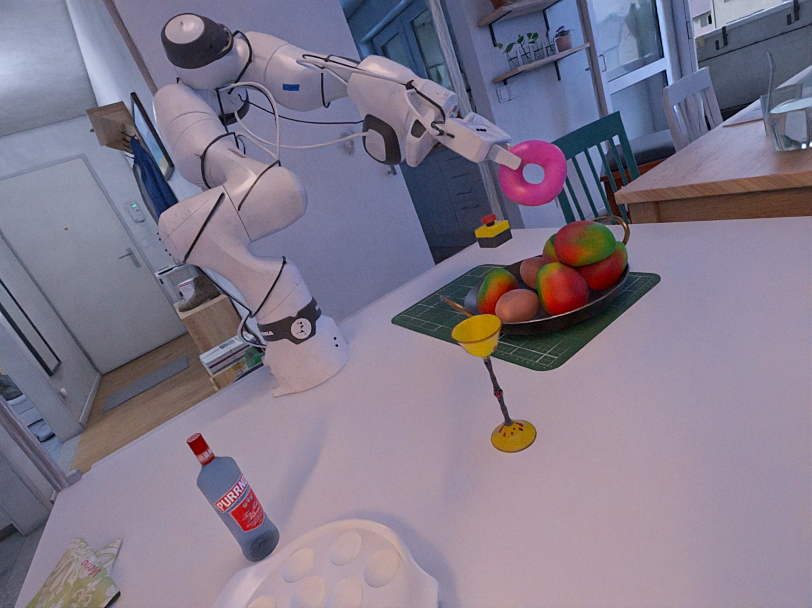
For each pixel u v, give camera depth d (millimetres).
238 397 857
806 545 284
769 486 326
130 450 816
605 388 491
